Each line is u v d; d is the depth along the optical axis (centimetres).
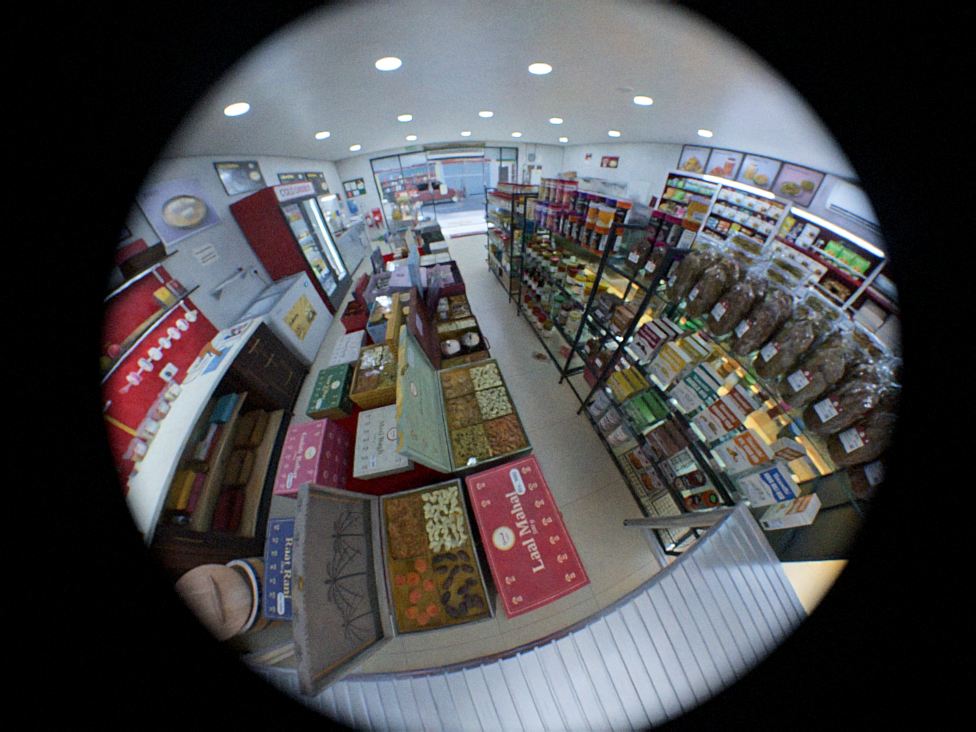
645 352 91.6
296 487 52.4
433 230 224.1
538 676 23.2
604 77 102.9
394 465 60.0
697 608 27.8
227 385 110.7
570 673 23.1
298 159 238.4
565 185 121.9
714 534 40.1
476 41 68.9
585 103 168.9
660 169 293.2
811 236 111.2
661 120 165.0
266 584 29.2
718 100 78.3
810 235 111.9
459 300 133.1
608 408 148.7
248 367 119.0
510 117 252.1
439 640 67.5
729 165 181.4
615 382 118.4
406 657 58.5
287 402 156.8
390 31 48.1
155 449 47.1
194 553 38.4
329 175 360.3
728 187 191.8
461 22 50.5
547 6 38.7
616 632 28.6
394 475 62.8
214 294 119.4
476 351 103.9
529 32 60.1
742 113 78.3
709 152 197.5
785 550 30.8
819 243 105.6
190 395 76.4
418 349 67.6
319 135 179.5
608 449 133.4
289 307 179.2
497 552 37.2
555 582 32.5
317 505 29.8
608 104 159.3
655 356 93.8
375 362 85.4
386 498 48.7
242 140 96.9
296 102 85.6
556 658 26.0
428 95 148.3
